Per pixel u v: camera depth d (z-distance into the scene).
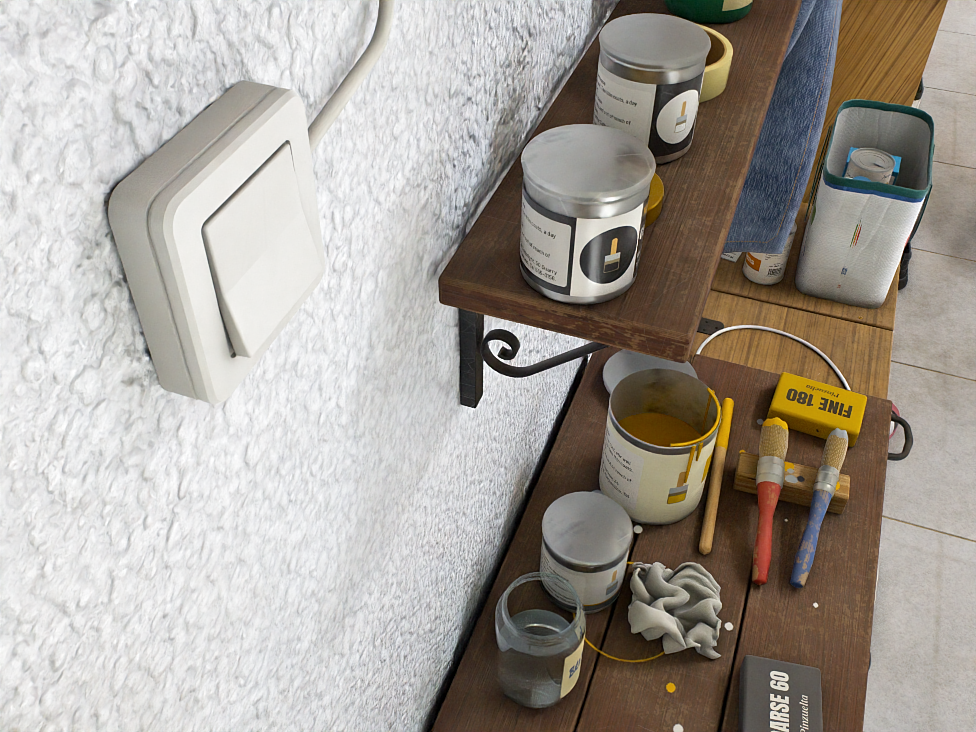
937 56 3.555
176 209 0.274
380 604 0.632
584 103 0.699
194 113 0.307
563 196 0.486
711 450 0.938
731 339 1.689
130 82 0.275
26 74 0.239
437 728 0.827
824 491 0.964
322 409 0.464
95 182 0.272
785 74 1.016
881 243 1.659
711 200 0.611
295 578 0.484
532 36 0.637
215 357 0.314
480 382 0.690
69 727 0.326
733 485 1.018
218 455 0.376
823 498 0.961
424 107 0.491
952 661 1.780
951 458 2.138
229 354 0.322
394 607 0.665
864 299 1.745
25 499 0.276
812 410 1.069
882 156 1.714
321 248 0.368
